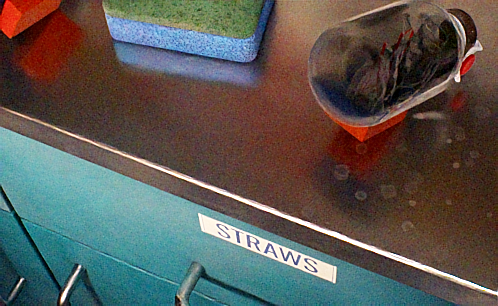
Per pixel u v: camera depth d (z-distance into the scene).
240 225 0.546
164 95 0.548
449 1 0.575
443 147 0.520
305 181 0.513
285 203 0.507
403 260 0.486
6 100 0.551
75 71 0.560
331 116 0.509
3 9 0.546
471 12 0.570
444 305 0.516
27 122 0.550
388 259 0.490
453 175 0.511
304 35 0.566
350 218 0.500
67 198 0.640
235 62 0.558
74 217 0.667
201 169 0.520
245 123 0.535
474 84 0.542
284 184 0.513
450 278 0.480
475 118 0.529
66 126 0.539
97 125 0.539
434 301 0.517
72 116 0.543
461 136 0.524
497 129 0.525
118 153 0.530
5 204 0.717
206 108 0.541
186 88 0.549
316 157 0.521
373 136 0.526
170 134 0.533
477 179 0.509
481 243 0.489
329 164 0.518
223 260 0.607
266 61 0.557
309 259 0.543
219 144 0.528
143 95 0.548
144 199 0.578
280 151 0.524
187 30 0.543
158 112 0.542
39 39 0.574
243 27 0.531
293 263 0.558
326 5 0.578
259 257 0.575
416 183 0.509
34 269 0.842
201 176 0.518
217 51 0.552
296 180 0.514
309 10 0.576
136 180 0.551
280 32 0.568
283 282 0.593
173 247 0.628
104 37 0.573
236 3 0.540
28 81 0.558
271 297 0.626
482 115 0.530
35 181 0.640
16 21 0.545
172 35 0.549
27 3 0.543
